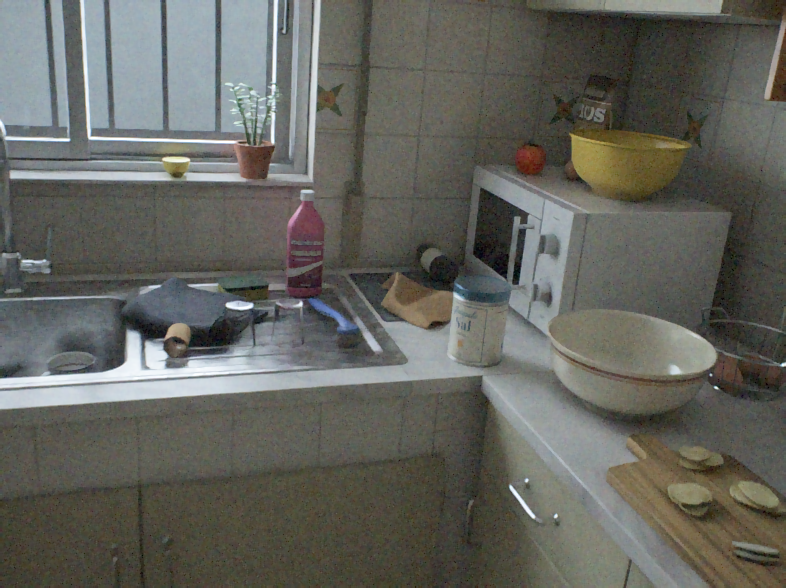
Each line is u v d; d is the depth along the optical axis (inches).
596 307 59.19
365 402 53.63
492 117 73.77
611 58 75.44
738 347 62.43
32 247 65.19
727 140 64.49
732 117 63.87
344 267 74.39
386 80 69.49
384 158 71.90
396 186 73.18
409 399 54.63
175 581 52.94
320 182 70.82
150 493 50.13
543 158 68.11
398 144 71.85
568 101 75.60
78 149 66.62
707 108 66.61
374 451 55.22
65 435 47.91
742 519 38.55
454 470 57.96
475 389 54.03
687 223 59.11
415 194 74.05
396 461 55.68
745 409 51.87
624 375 45.26
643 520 39.04
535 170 68.25
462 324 54.44
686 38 68.86
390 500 56.13
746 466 44.84
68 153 66.49
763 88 60.63
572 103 75.81
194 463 51.23
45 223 64.86
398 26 68.19
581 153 60.65
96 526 49.76
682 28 69.32
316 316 62.16
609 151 58.55
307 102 70.84
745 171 62.68
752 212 62.18
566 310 58.49
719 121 65.37
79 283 64.37
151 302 57.73
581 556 43.08
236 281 64.46
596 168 59.77
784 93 47.96
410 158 72.67
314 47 68.10
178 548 52.14
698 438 47.57
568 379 48.22
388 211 73.80
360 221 73.10
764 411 51.80
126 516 50.16
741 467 43.30
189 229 68.67
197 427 50.42
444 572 61.07
